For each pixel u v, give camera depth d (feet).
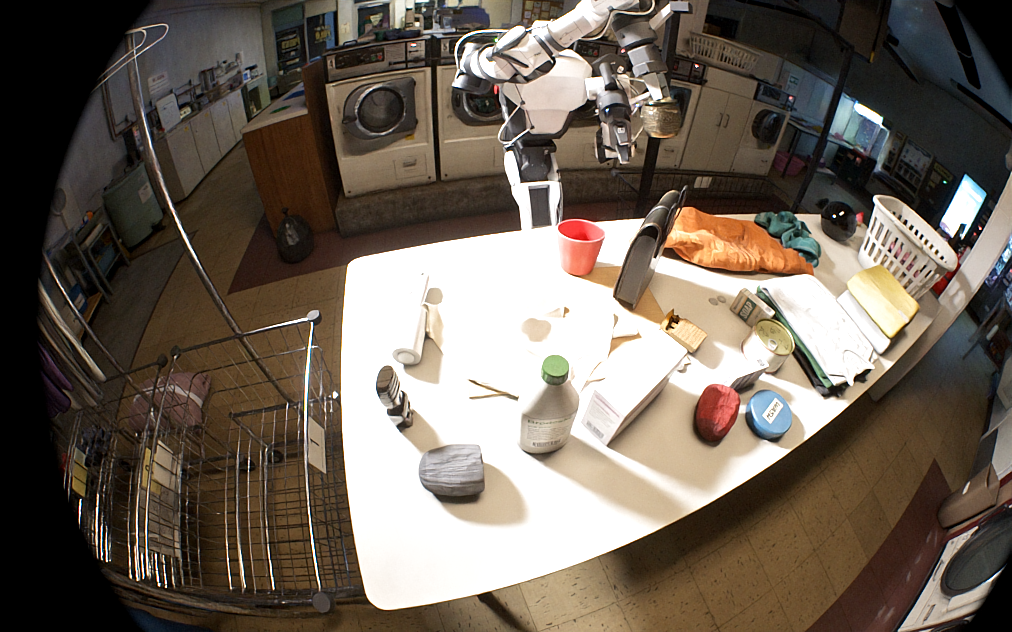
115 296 5.061
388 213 7.340
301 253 6.481
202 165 9.605
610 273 2.714
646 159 4.199
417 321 2.022
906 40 6.617
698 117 8.519
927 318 3.093
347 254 6.919
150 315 4.958
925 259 2.573
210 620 1.908
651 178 4.390
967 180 8.308
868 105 14.340
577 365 2.099
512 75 2.369
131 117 5.241
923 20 3.888
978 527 2.123
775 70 11.750
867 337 2.532
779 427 1.799
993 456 3.339
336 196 7.685
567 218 8.518
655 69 1.995
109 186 4.536
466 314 2.235
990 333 6.312
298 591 1.942
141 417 3.046
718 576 3.484
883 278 2.674
